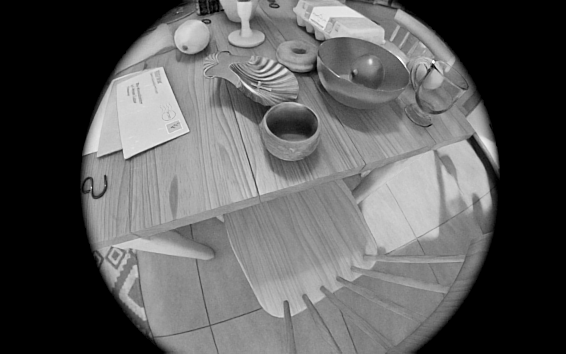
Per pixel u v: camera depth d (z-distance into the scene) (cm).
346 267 50.4
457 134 35.8
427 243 101.2
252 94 30.5
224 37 43.8
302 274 48.6
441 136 34.7
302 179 27.3
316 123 26.9
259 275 47.6
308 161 28.8
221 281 84.3
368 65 31.1
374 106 31.5
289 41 38.0
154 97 31.4
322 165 28.7
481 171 131.8
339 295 86.1
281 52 36.4
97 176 24.3
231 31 45.6
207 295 80.9
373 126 33.6
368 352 74.9
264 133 24.5
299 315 80.9
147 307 74.7
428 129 35.1
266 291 46.0
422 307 85.2
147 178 25.1
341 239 53.7
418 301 86.6
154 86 32.7
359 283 89.2
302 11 45.1
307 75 38.6
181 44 34.7
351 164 29.3
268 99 31.9
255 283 46.6
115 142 26.5
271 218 54.6
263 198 27.1
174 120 29.6
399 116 35.7
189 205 24.0
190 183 25.4
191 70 36.6
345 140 31.4
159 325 72.0
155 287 79.3
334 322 80.6
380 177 63.3
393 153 31.2
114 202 23.0
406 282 31.5
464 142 144.1
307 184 28.3
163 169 26.0
